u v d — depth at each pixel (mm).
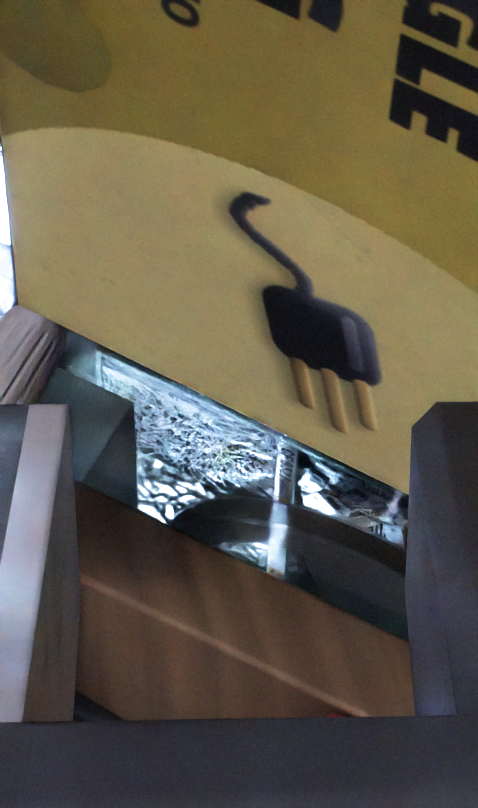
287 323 291
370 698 415
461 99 240
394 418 298
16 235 305
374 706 414
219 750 124
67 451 183
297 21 243
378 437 303
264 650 417
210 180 274
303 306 286
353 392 297
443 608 161
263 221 276
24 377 377
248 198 273
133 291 303
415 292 272
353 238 270
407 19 234
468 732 125
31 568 161
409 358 285
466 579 161
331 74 247
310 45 245
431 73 239
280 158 264
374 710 414
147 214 286
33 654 152
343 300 281
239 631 418
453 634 157
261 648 417
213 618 419
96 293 308
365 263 273
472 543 165
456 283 267
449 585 162
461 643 155
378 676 417
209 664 425
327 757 123
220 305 295
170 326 306
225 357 305
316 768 123
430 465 179
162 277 297
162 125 269
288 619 420
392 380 290
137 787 121
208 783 121
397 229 264
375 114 249
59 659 173
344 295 280
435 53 236
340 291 280
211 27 250
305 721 126
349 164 258
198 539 427
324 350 292
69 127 279
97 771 122
